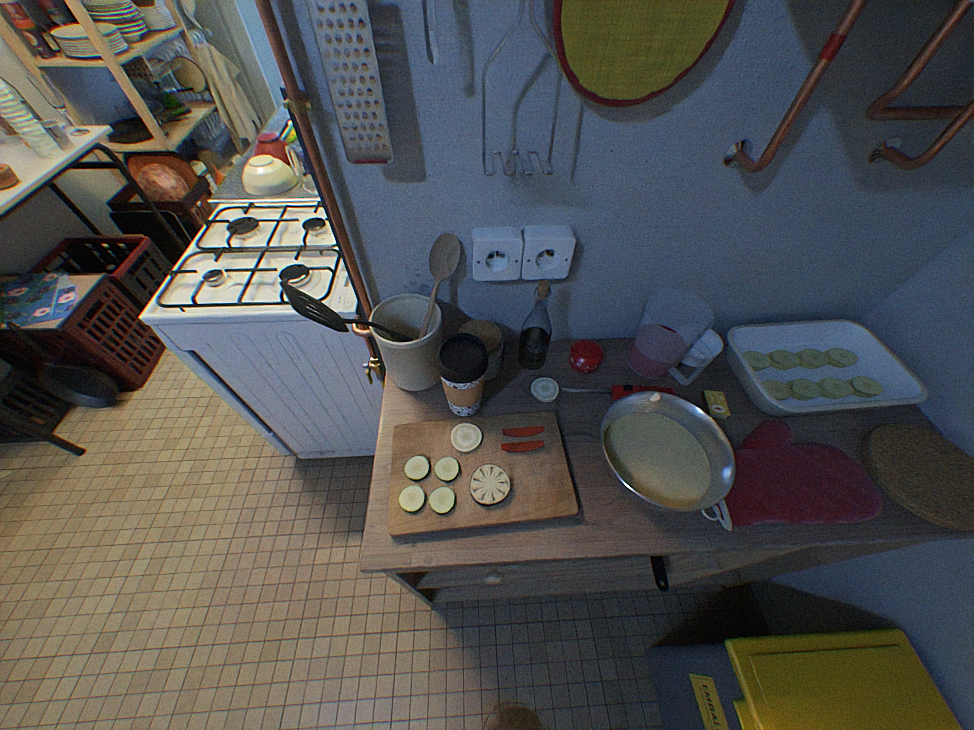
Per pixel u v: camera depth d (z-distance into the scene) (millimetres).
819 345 807
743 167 510
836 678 701
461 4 392
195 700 1089
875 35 433
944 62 459
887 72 463
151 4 2074
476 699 1094
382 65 429
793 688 692
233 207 1116
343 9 361
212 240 1048
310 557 1316
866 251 686
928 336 721
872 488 602
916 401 663
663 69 421
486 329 709
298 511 1410
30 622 1197
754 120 498
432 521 568
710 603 1245
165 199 2087
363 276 668
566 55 406
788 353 777
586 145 511
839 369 768
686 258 676
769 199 591
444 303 731
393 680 1118
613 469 545
